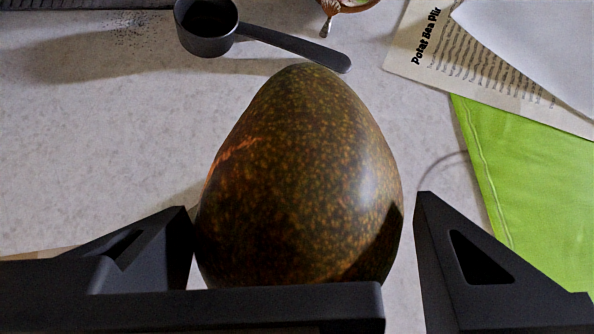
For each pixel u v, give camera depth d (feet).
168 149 0.862
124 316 0.241
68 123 0.886
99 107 0.902
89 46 0.968
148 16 1.004
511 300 0.311
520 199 0.813
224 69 0.942
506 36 0.968
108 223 0.799
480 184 0.826
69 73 0.938
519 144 0.861
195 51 0.910
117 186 0.829
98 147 0.864
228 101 0.908
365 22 0.997
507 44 0.955
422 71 0.937
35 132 0.878
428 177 0.837
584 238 0.782
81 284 0.261
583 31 0.976
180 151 0.860
